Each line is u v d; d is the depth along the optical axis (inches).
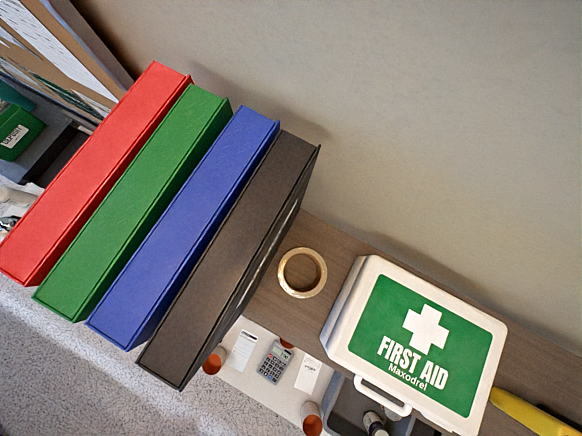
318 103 8.58
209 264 7.47
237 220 7.82
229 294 7.29
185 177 8.78
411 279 15.44
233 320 12.16
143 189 7.96
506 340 18.13
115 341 6.93
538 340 18.20
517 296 15.64
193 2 7.33
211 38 8.35
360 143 9.44
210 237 8.33
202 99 8.81
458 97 5.85
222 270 7.44
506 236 10.14
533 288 13.35
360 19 5.38
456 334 14.77
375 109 7.51
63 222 7.63
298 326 17.90
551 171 6.38
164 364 6.81
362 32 5.61
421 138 7.63
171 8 8.02
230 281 7.38
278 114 10.53
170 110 8.66
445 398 13.95
